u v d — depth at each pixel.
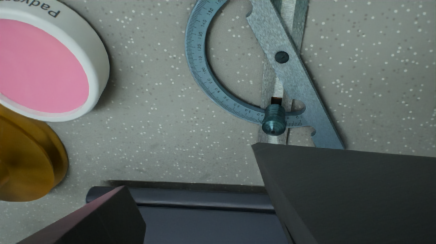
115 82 0.207
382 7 0.160
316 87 0.190
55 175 0.254
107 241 0.070
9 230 0.328
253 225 0.216
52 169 0.244
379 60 0.176
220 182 0.248
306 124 0.200
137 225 0.082
